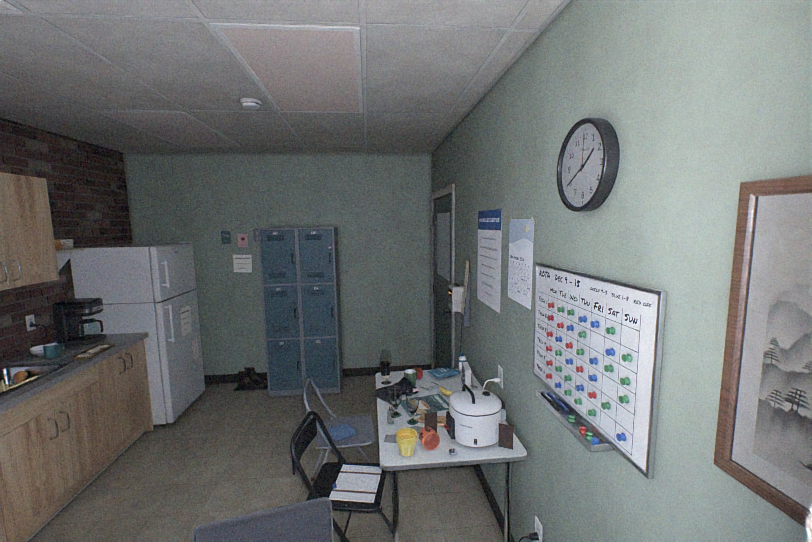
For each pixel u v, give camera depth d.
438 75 2.068
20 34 1.563
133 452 3.122
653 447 1.021
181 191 4.176
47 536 2.285
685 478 0.926
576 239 1.383
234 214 4.258
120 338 3.181
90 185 3.577
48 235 2.692
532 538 1.752
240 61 1.832
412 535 2.251
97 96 2.317
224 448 3.159
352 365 4.606
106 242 3.785
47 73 1.962
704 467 0.872
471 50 1.772
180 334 3.680
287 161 4.239
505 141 2.058
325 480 2.063
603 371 1.223
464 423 1.828
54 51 1.718
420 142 3.790
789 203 0.676
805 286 0.654
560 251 1.500
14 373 2.555
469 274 2.860
